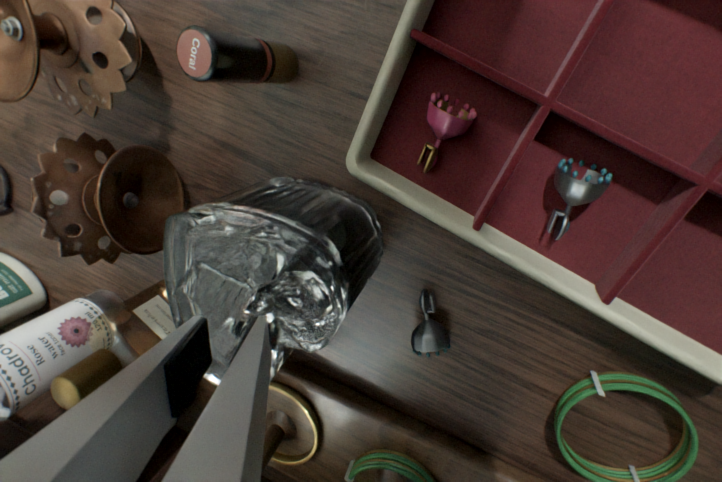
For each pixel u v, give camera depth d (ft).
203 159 0.843
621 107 0.575
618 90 0.570
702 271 0.612
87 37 0.655
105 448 0.313
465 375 0.819
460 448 0.847
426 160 0.684
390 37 0.657
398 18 0.644
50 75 0.714
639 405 0.729
